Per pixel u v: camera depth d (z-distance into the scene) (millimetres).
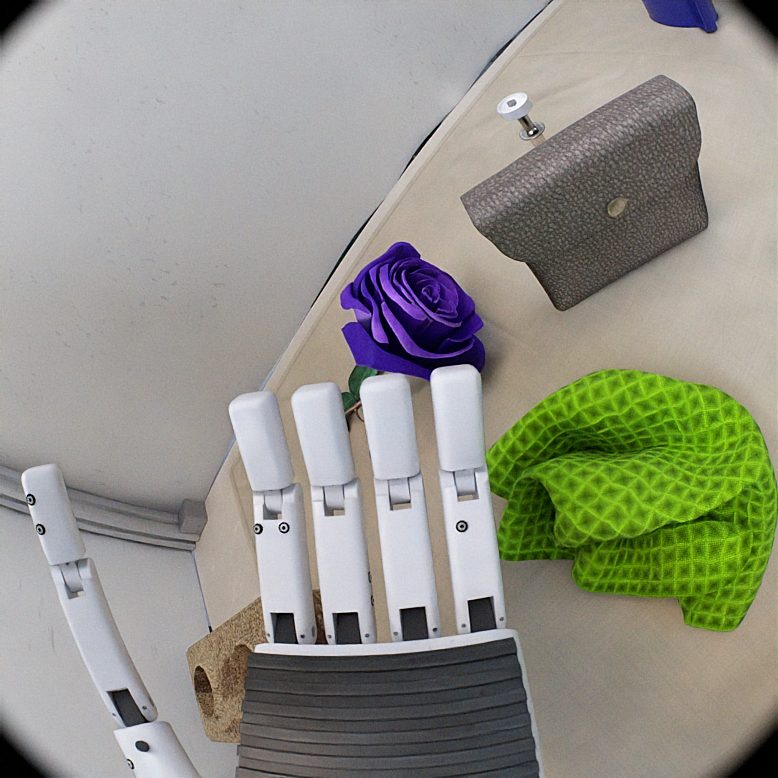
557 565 173
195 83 256
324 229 422
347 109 348
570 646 148
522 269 251
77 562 79
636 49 208
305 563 110
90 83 198
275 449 107
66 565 75
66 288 298
